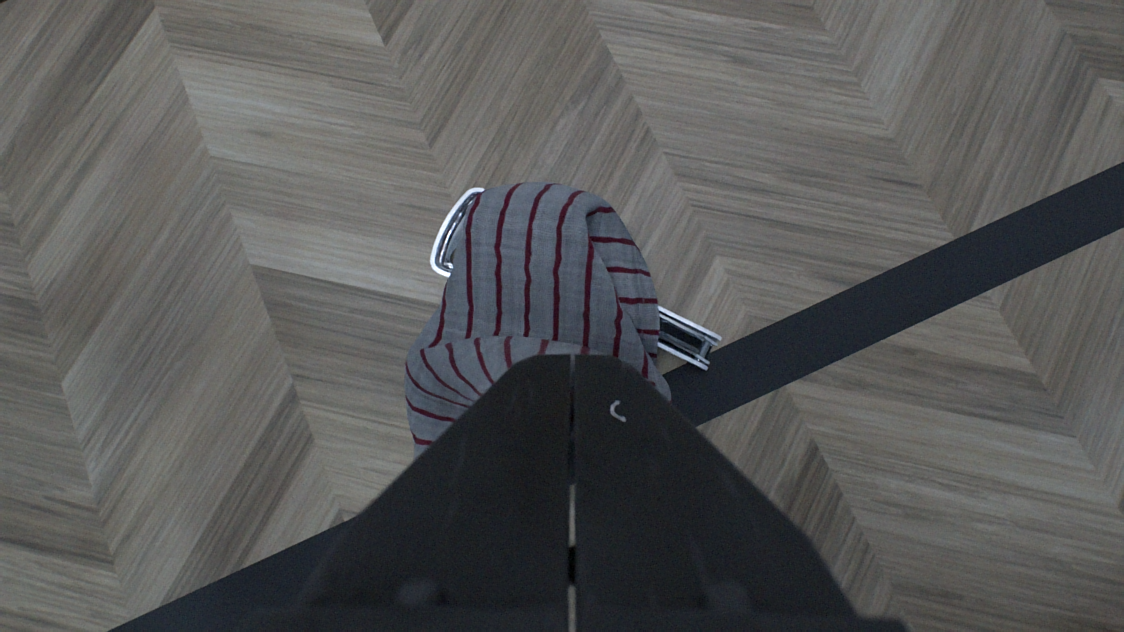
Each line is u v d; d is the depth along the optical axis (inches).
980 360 8.41
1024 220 8.72
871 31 9.36
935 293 8.59
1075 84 9.06
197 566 8.37
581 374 4.00
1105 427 8.18
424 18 9.73
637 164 9.14
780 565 2.13
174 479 8.60
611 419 3.31
